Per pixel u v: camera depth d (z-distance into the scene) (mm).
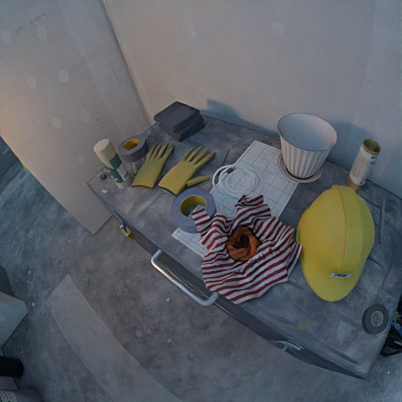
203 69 892
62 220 1810
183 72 984
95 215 1575
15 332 1190
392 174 584
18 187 2420
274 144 789
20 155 934
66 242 1647
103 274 1409
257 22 553
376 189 574
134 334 1126
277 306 469
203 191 663
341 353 348
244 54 700
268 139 812
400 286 381
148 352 1047
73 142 1185
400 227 473
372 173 661
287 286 492
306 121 614
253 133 849
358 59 421
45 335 1167
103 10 854
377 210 532
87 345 1107
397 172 560
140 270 1379
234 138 852
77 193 1368
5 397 593
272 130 913
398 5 208
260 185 690
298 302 460
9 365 878
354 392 620
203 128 933
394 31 271
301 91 666
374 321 361
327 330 396
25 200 2179
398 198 528
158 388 902
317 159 543
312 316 429
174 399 850
